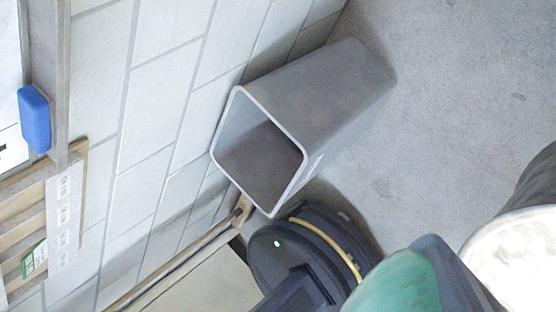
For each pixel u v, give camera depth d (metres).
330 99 1.566
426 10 1.547
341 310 0.055
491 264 0.843
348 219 2.152
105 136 1.233
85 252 1.662
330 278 2.010
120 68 1.080
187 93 1.374
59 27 0.717
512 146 1.575
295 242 2.050
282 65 1.708
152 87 1.226
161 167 1.602
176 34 1.134
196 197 2.078
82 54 0.963
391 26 1.648
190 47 1.218
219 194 2.275
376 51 1.728
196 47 1.237
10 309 1.567
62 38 0.737
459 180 1.758
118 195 1.524
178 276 2.619
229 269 2.713
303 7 1.502
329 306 2.090
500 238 0.808
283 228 2.104
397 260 0.052
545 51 1.386
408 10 1.584
